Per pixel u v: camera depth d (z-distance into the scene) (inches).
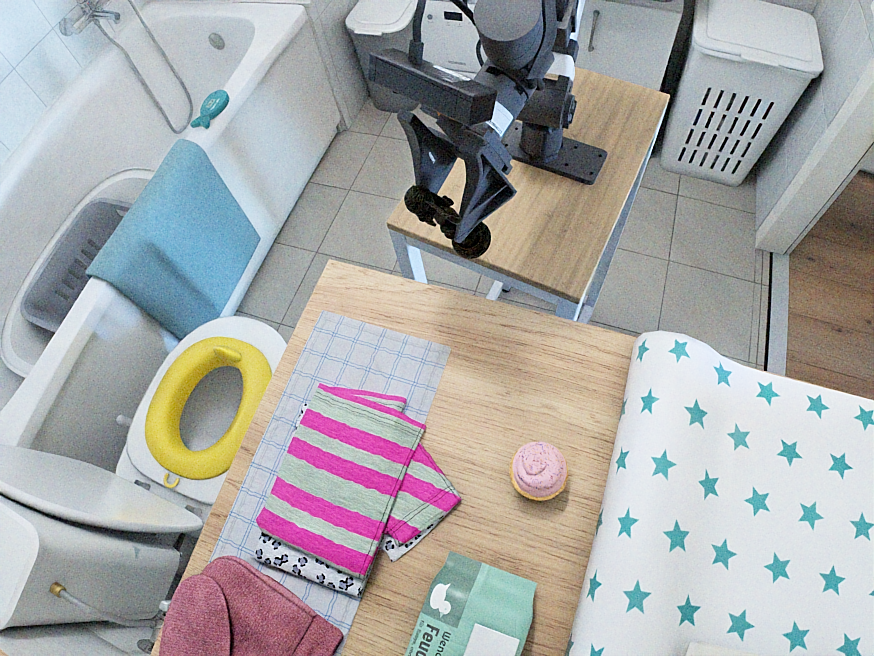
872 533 18.03
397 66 16.02
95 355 45.60
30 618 20.48
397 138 79.97
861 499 18.69
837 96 46.86
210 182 53.90
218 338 46.43
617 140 30.62
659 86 62.74
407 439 22.30
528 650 18.71
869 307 60.06
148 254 48.02
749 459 19.95
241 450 23.37
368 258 70.27
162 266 50.34
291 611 19.18
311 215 74.65
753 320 60.99
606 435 22.16
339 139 81.16
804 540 18.34
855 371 56.65
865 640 16.32
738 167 66.46
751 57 50.63
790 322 60.36
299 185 73.34
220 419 51.98
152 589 29.67
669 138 67.49
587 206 28.60
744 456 20.00
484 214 20.76
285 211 71.70
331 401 23.29
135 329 50.00
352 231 72.57
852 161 48.02
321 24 65.71
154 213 47.60
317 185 77.16
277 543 20.81
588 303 57.95
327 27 67.28
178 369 45.13
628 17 55.89
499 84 18.12
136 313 49.62
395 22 68.02
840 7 48.12
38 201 58.80
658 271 65.26
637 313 62.94
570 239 27.72
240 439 41.80
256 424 23.88
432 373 24.18
